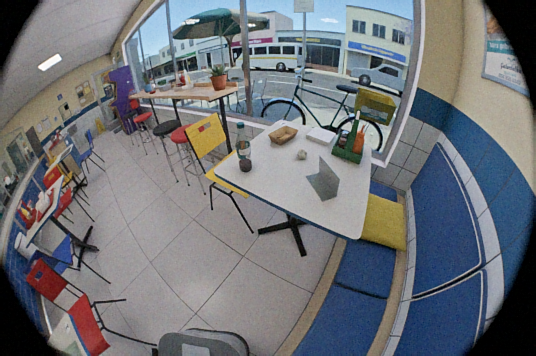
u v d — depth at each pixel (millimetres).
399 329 253
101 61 2706
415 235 552
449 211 337
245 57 1193
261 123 1563
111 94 3164
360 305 432
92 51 1797
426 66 440
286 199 595
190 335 440
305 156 769
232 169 741
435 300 174
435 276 253
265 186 651
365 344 268
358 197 575
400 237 609
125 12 1138
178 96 1322
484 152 174
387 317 359
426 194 583
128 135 2992
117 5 790
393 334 259
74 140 2837
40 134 1382
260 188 644
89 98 2915
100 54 2405
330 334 358
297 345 358
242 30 1026
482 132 182
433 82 459
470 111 256
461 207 263
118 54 2466
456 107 378
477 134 219
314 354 294
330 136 911
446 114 485
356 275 553
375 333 295
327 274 783
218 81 1172
